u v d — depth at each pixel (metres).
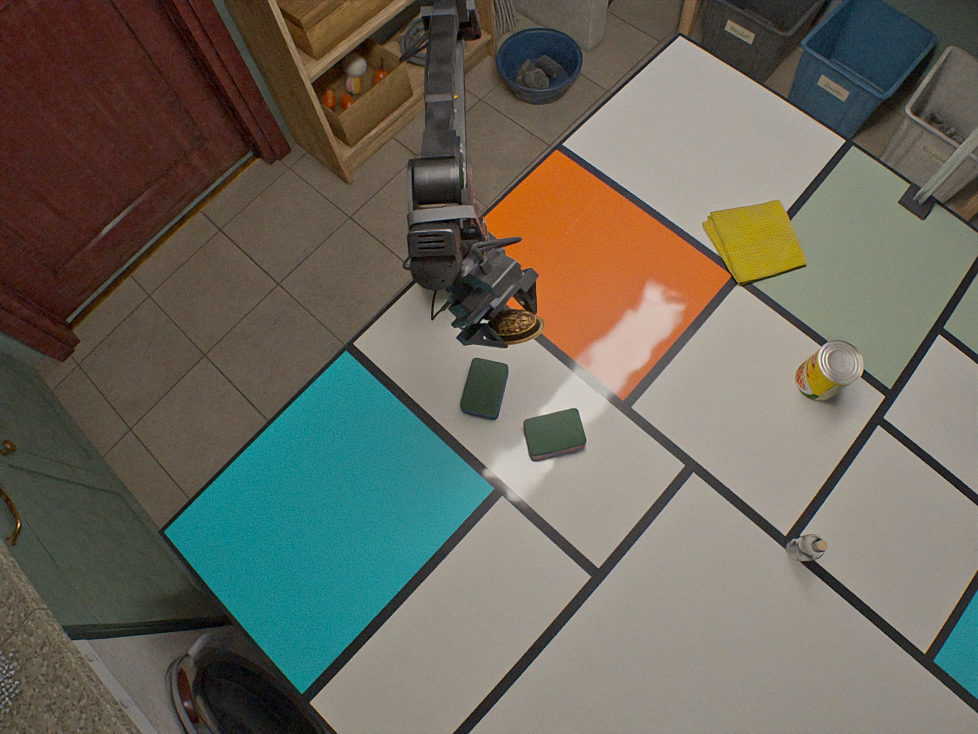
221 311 2.067
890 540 0.982
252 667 1.401
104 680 0.991
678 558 0.995
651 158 1.247
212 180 2.222
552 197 1.228
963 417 1.041
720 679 0.931
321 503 1.054
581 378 1.103
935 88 2.075
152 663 1.165
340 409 1.107
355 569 1.015
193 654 1.227
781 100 1.283
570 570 0.998
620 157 1.251
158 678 1.138
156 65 1.761
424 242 0.730
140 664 1.128
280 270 2.105
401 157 2.231
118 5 1.547
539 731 0.921
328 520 1.044
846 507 1.005
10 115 1.509
